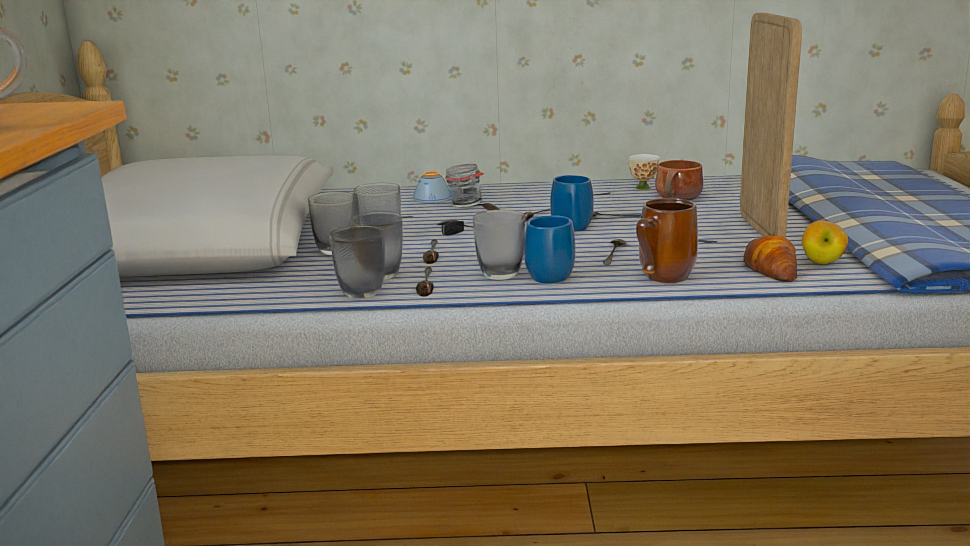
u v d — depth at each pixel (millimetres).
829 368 1377
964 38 2093
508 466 1829
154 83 2120
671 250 1418
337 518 1682
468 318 1386
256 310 1402
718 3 2065
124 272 1514
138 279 1558
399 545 1599
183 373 1391
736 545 1570
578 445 1419
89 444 1106
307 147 2169
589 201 1715
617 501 1703
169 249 1478
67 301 1060
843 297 1388
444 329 1387
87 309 1111
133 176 1720
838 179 1914
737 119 2150
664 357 1386
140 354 1399
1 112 1099
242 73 2113
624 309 1386
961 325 1387
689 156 2178
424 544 1599
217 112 2142
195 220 1498
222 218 1500
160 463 1889
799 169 1988
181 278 1556
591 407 1397
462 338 1392
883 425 1408
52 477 1014
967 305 1380
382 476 1810
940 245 1482
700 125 2154
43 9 1969
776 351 1400
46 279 1014
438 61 2105
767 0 2064
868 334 1392
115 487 1176
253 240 1481
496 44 2093
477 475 1802
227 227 1493
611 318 1385
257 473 1838
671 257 1422
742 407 1398
